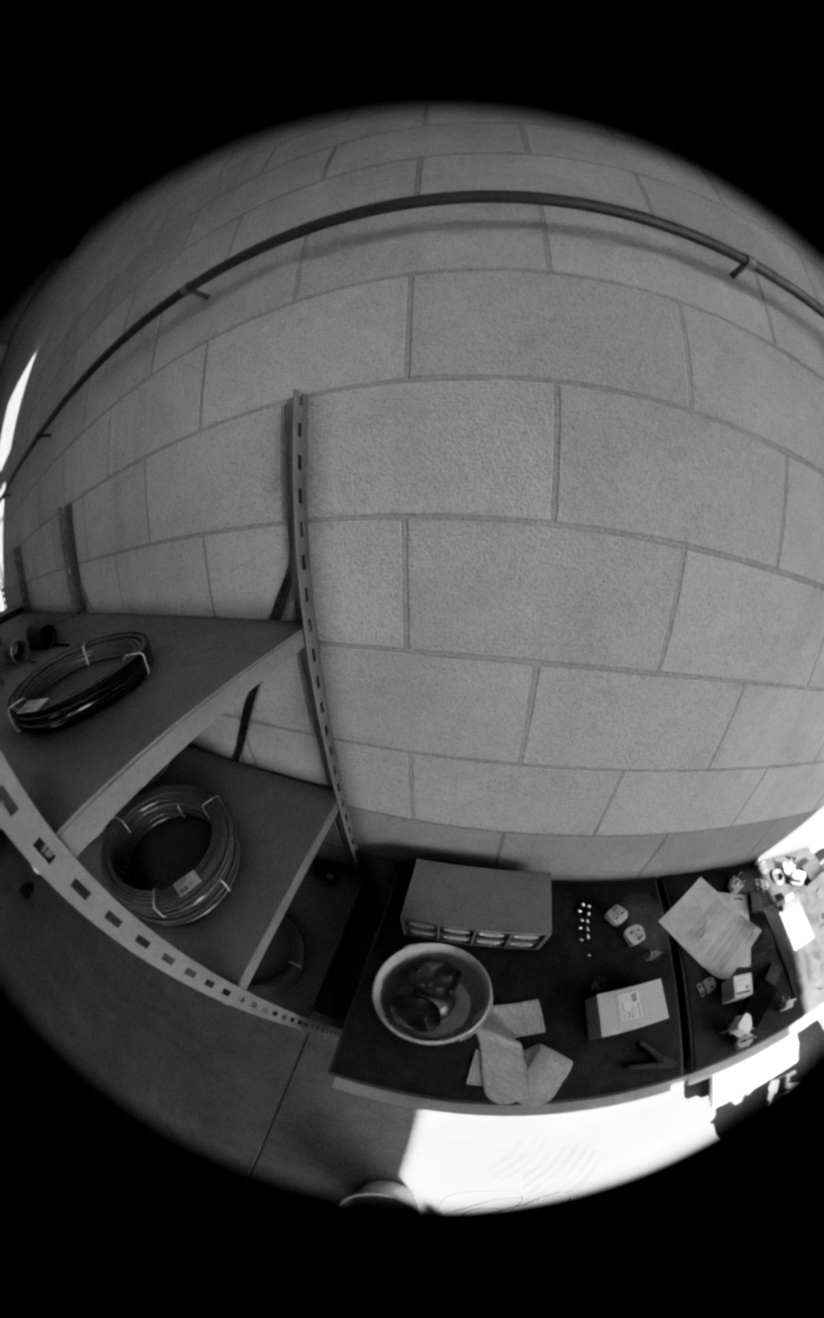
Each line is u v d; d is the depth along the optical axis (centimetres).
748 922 43.4
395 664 53.7
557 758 55.6
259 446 42.4
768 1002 19.4
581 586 43.5
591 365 30.5
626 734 51.2
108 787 17.4
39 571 70.2
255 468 44.0
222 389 38.4
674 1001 33.5
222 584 53.8
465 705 54.4
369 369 35.6
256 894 42.7
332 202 18.5
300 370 36.4
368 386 36.8
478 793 62.1
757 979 27.7
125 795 19.0
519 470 38.8
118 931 13.4
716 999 29.1
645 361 28.1
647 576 40.8
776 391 22.3
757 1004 20.8
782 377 20.5
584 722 51.8
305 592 50.5
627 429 33.3
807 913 34.8
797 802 49.9
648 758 52.4
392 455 40.7
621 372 29.9
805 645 37.1
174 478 46.5
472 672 51.8
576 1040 32.2
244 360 35.9
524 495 40.1
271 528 47.9
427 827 69.2
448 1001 40.6
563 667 48.7
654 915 56.1
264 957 55.1
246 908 39.7
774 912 41.7
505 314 29.2
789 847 56.7
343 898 76.2
